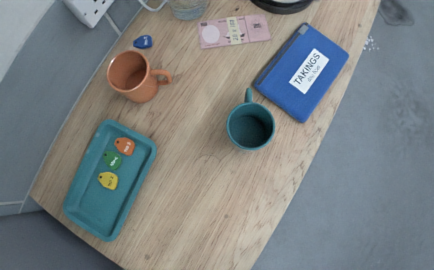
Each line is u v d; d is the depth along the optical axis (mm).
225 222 512
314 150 534
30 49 355
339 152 1433
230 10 586
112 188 511
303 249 1349
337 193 1397
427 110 1474
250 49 569
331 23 582
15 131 406
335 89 555
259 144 529
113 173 523
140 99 518
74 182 499
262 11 586
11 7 279
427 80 1508
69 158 531
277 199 519
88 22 410
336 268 1327
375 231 1358
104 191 517
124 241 504
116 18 525
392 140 1443
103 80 559
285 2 553
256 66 563
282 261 1339
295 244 1354
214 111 547
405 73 1513
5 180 426
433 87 1500
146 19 583
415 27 1574
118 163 519
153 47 571
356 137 1446
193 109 548
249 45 571
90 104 550
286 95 530
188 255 501
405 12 1591
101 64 570
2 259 336
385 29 1564
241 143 530
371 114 1468
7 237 399
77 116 546
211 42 569
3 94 343
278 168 529
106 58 568
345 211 1380
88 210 510
